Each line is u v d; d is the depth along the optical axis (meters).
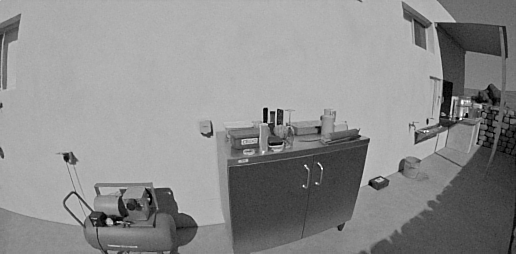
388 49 1.854
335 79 1.660
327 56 1.591
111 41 1.035
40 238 0.719
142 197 0.965
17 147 0.795
